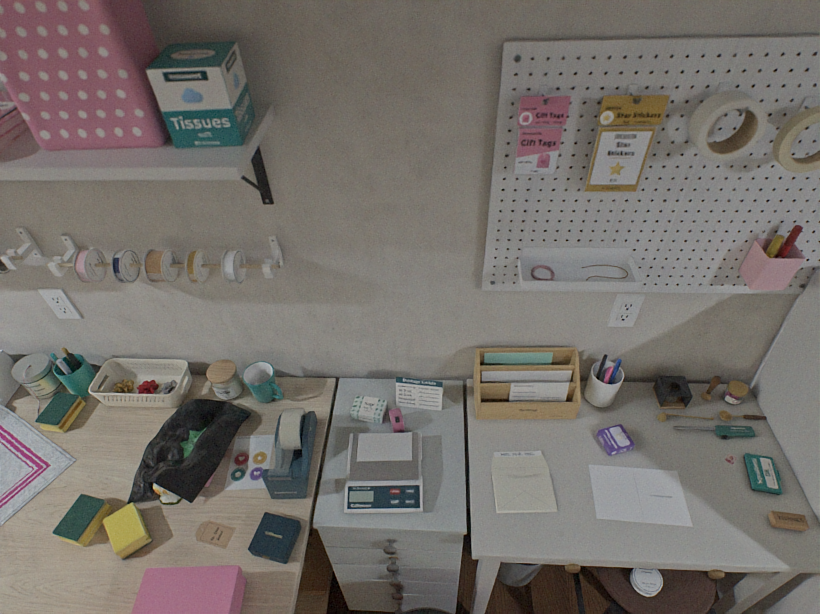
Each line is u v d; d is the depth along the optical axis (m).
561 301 1.295
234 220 1.168
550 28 0.855
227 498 1.282
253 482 1.310
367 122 0.987
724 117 0.923
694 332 1.349
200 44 0.832
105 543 1.213
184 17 0.872
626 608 1.347
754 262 1.100
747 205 1.047
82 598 1.130
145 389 1.511
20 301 1.397
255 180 1.091
